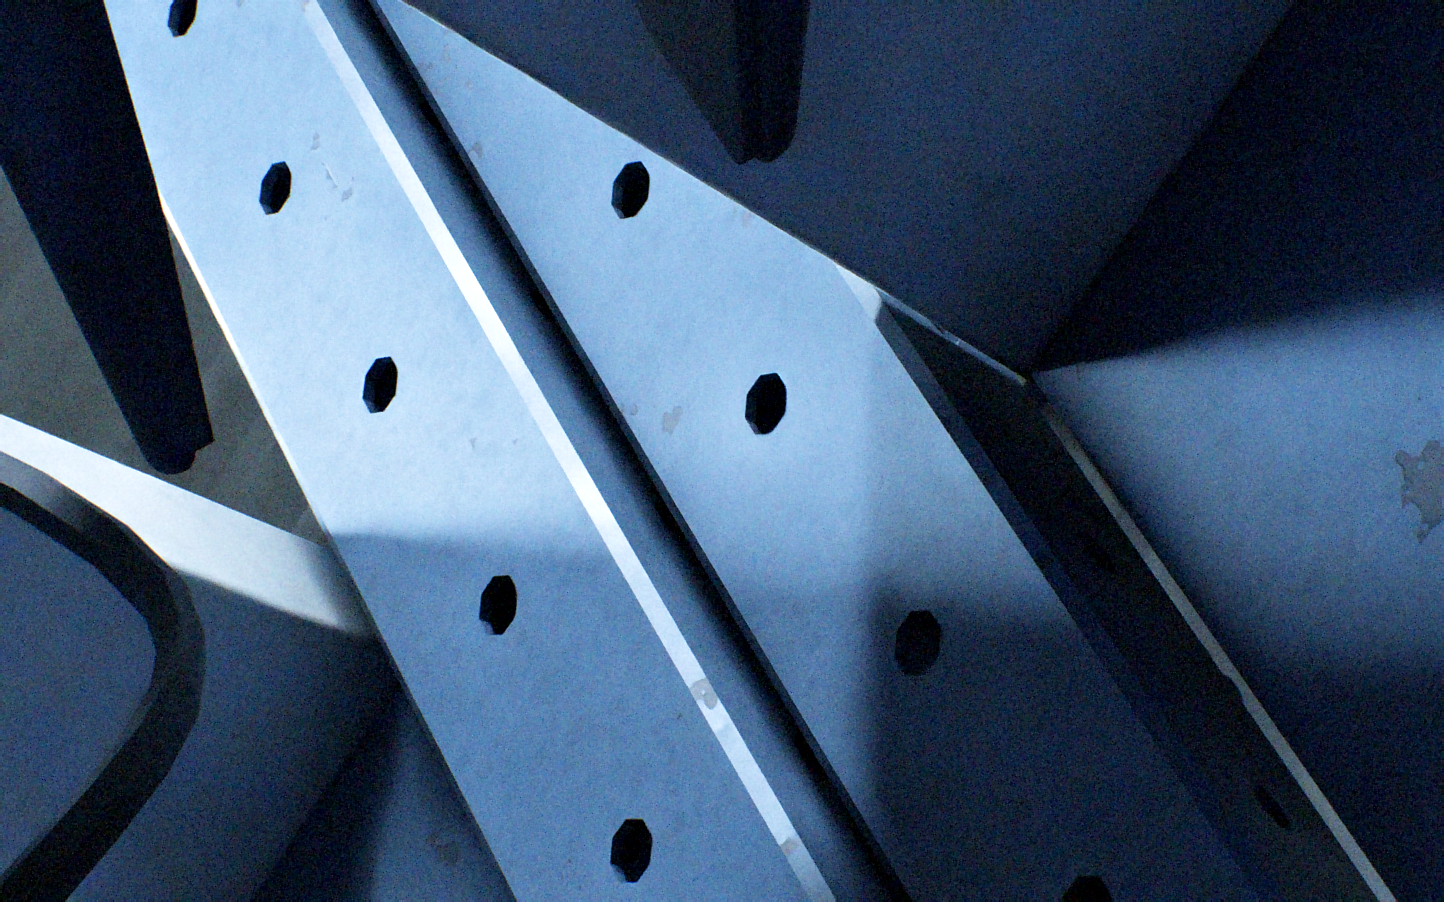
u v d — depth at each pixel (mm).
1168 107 513
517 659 542
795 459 530
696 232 555
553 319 595
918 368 520
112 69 129
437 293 574
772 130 152
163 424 142
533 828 531
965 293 513
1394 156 497
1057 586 493
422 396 570
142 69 643
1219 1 505
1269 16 514
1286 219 507
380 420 576
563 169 579
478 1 423
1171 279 518
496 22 426
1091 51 495
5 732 544
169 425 142
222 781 581
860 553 517
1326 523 490
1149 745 475
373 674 587
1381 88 501
